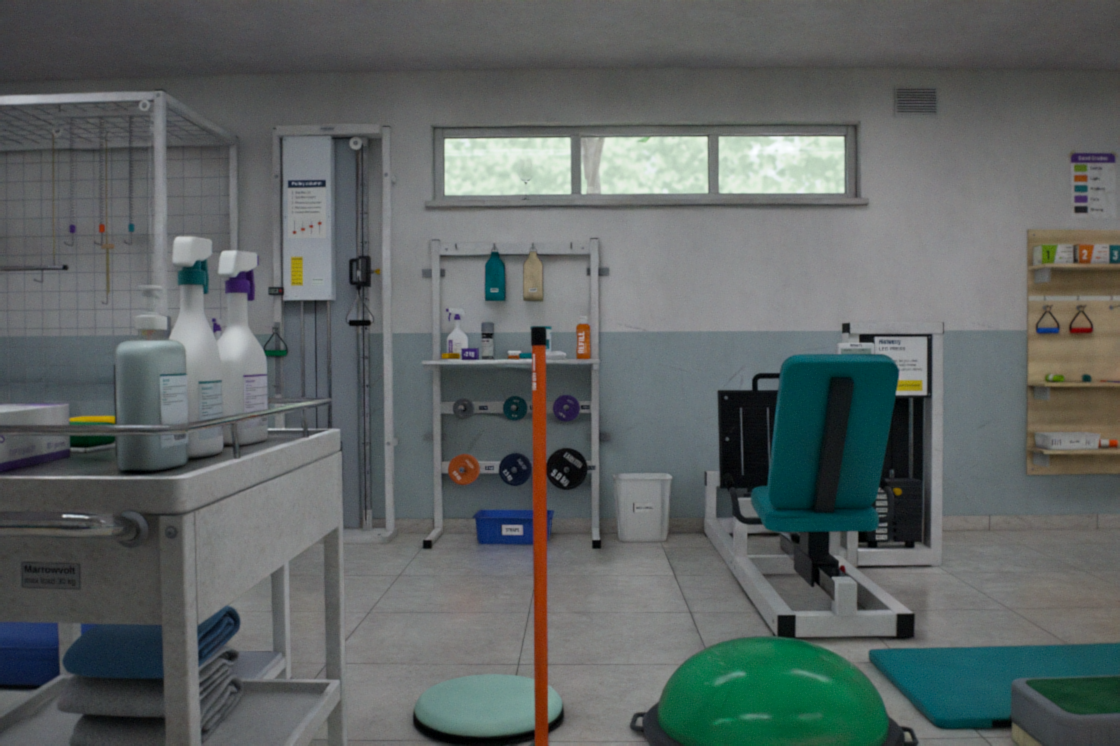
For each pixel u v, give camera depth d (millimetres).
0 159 5164
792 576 4114
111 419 1325
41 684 1527
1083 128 5058
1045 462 4951
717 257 5111
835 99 5077
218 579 940
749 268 5110
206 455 1149
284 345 5052
